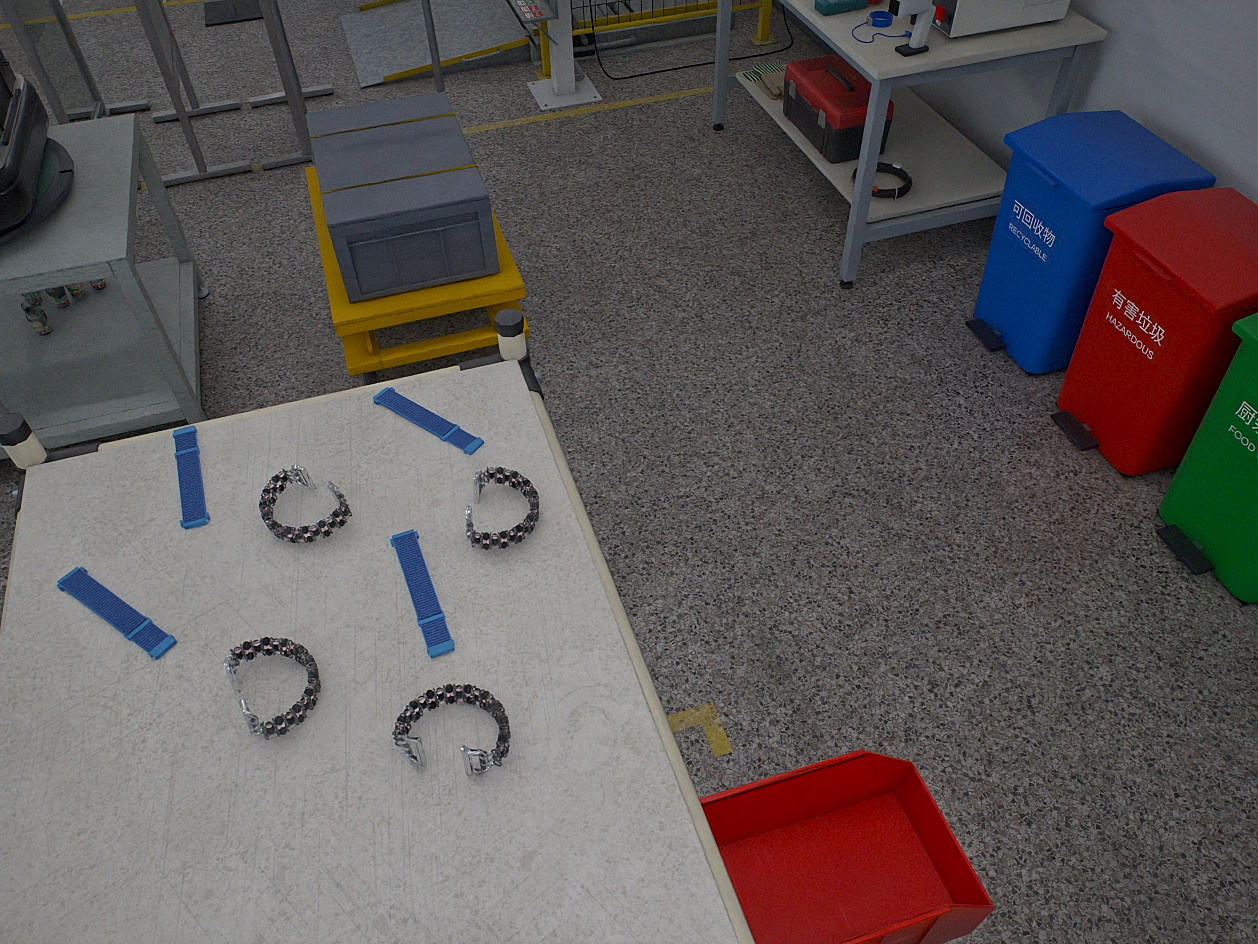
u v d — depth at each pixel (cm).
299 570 80.6
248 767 68.6
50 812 66.6
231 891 62.7
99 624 77.3
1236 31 231.1
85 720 71.4
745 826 93.8
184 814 66.3
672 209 338.0
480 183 242.0
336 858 64.0
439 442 90.7
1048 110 283.2
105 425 248.2
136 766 68.8
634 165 359.2
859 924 90.8
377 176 245.4
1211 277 206.3
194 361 264.7
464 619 76.9
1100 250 241.8
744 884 93.1
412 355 258.1
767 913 91.2
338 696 72.3
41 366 264.5
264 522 82.3
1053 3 260.6
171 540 83.1
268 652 74.2
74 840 65.2
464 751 65.7
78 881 63.3
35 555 82.3
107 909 62.0
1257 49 227.1
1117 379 237.5
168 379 244.5
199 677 73.7
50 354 268.0
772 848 95.6
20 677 74.0
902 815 98.3
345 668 74.0
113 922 61.5
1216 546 220.6
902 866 94.7
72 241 223.6
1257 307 206.4
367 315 245.4
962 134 343.3
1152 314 220.5
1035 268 256.6
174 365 242.2
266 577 80.2
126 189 239.1
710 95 396.5
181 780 68.0
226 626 76.9
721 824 91.5
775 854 95.2
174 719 71.3
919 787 95.3
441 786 67.3
